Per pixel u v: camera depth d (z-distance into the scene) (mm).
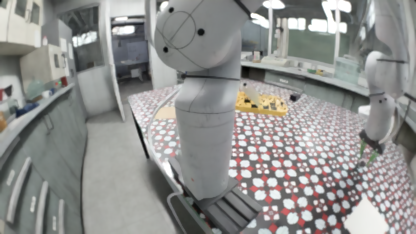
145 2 88
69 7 1131
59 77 965
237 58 181
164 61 136
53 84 824
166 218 796
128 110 2586
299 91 1203
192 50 118
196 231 720
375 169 244
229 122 185
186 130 182
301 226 196
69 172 717
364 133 219
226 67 187
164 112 739
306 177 317
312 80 1076
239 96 962
